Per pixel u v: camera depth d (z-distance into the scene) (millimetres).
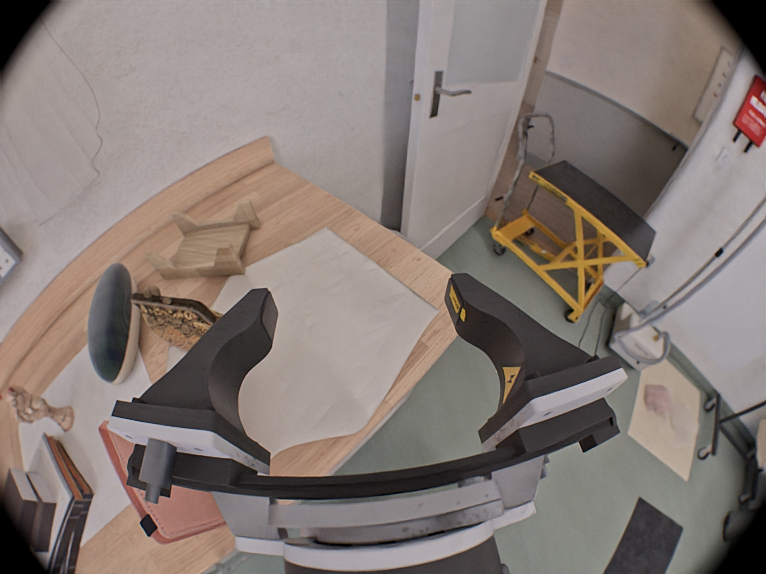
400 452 983
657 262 1036
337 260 394
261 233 430
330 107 614
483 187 1528
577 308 1246
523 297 1447
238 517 50
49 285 269
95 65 169
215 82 366
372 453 979
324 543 55
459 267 1564
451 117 778
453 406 1098
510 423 70
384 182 1015
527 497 55
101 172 291
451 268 1558
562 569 592
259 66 407
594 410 67
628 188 1763
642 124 1321
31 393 202
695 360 1001
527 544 704
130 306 290
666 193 826
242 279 371
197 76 331
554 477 872
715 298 771
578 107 1682
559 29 1288
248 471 66
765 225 276
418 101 640
